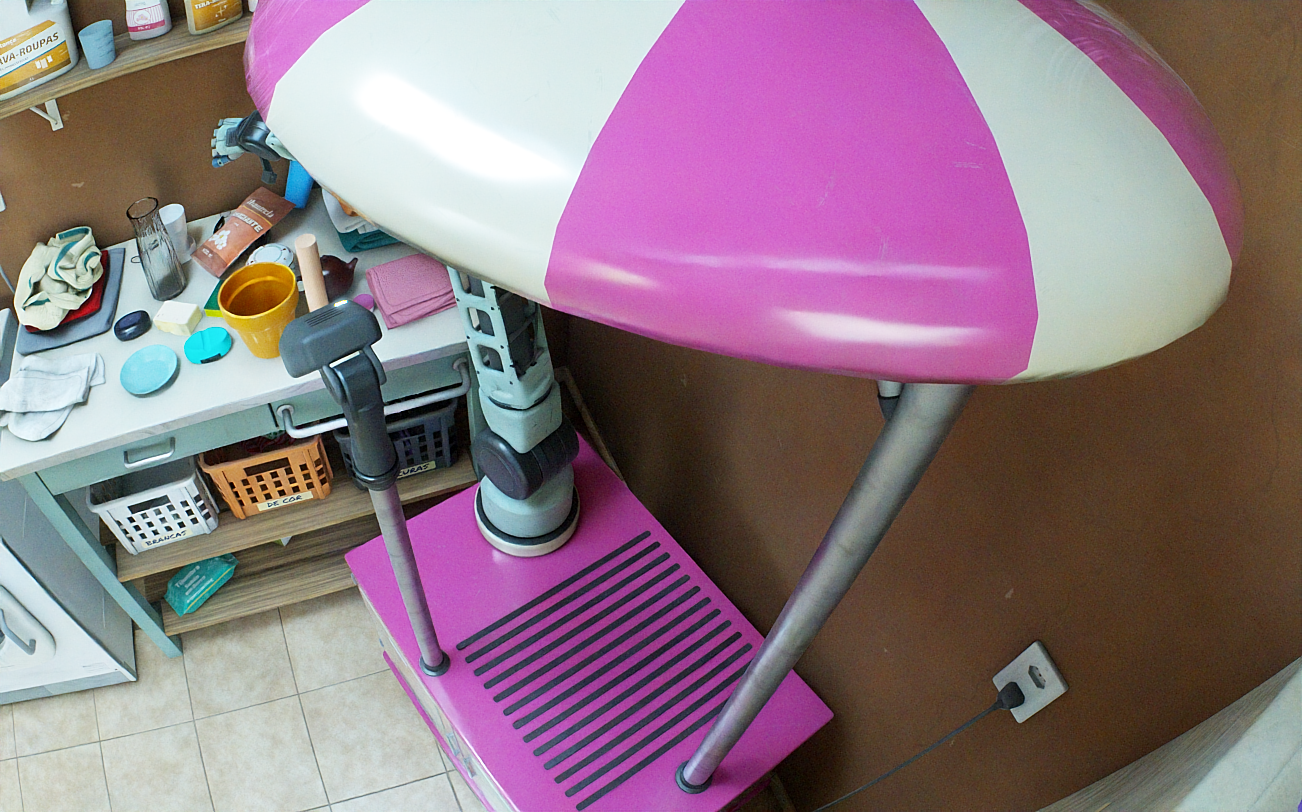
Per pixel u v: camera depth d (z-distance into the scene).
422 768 1.708
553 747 1.194
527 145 0.236
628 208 0.229
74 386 1.188
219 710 1.710
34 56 0.977
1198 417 0.589
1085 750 0.793
